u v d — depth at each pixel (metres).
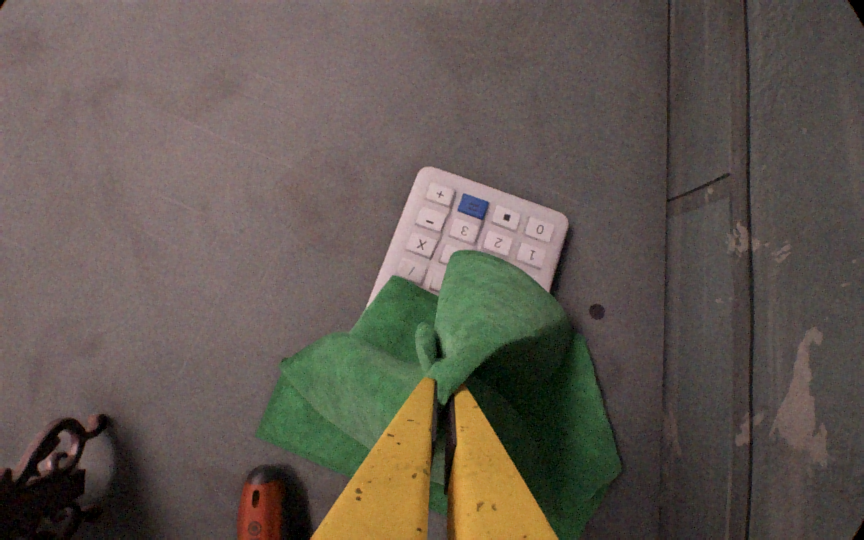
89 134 0.252
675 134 0.253
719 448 0.194
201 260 0.244
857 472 0.129
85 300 0.240
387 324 0.206
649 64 0.265
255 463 0.231
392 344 0.206
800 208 0.162
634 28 0.267
